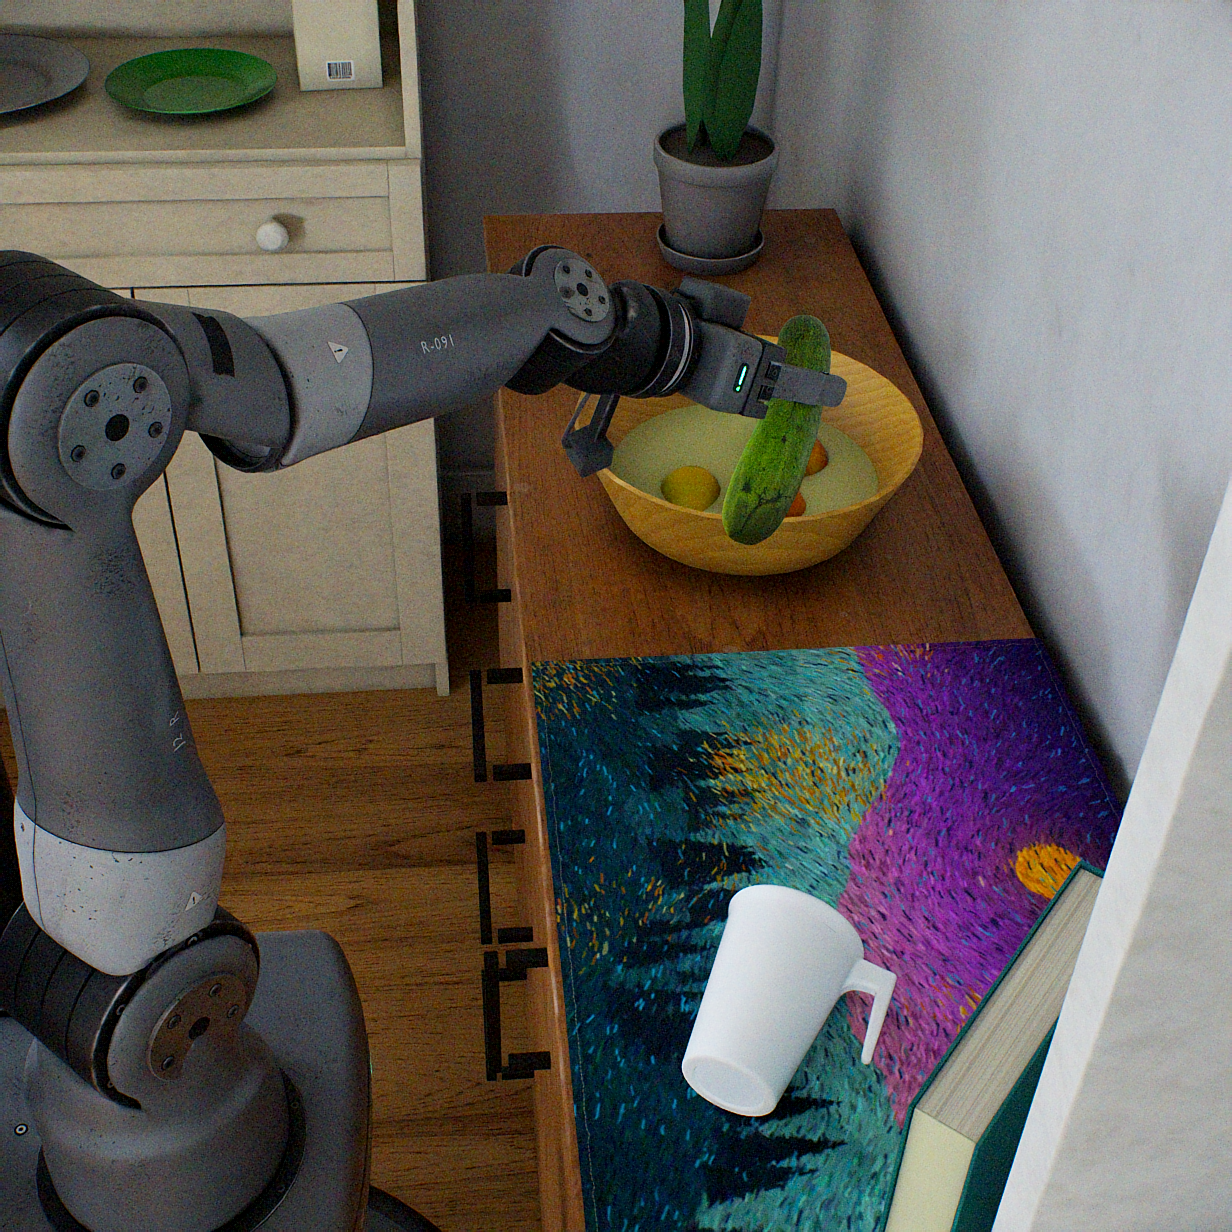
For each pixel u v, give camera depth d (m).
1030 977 0.720
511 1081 1.885
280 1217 0.986
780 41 2.212
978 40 1.410
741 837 1.098
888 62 1.691
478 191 2.318
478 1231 1.740
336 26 1.936
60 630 0.725
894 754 1.165
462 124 2.254
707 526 1.223
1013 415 1.364
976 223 1.436
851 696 1.212
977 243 1.436
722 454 1.370
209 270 1.911
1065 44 1.216
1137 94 1.096
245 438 0.752
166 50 2.069
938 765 1.157
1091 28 1.167
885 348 1.614
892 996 1.000
